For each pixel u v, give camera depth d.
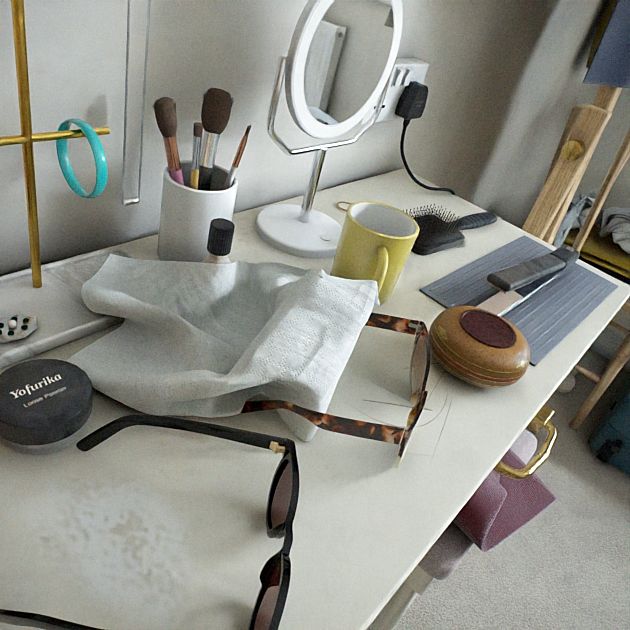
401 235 0.625
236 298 0.558
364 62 0.611
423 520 0.407
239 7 0.573
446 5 0.860
